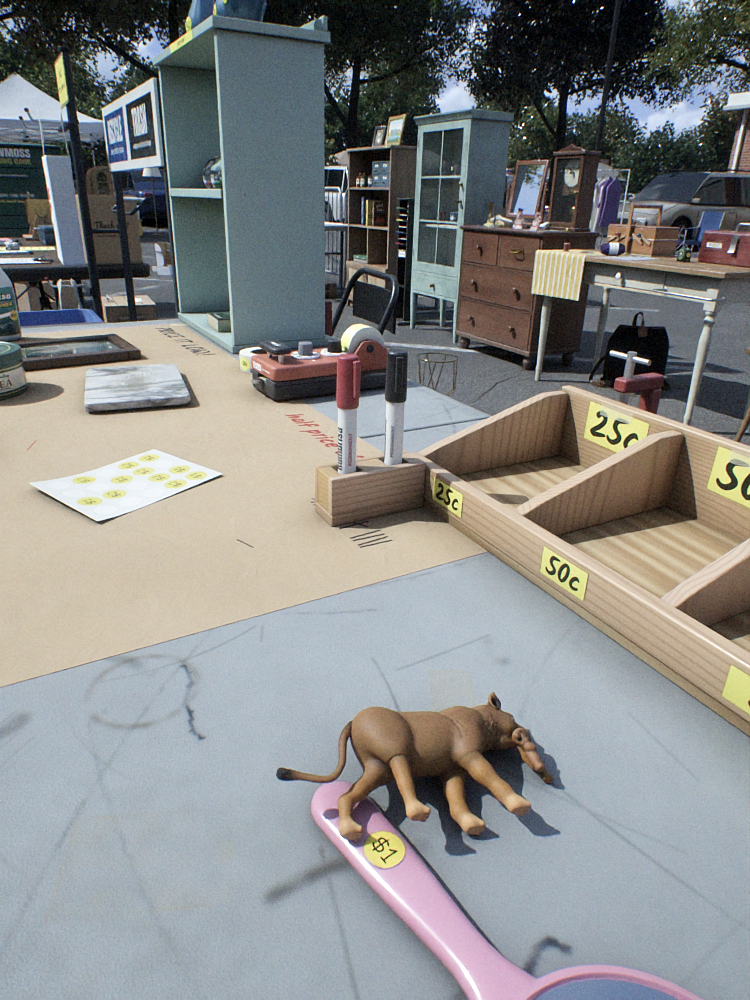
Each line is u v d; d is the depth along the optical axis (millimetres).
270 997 242
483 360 4535
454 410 922
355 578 511
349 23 30924
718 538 560
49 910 270
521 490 643
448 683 403
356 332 991
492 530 542
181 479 673
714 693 381
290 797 324
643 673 416
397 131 5559
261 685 398
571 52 34783
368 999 243
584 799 327
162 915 269
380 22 31586
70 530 571
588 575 454
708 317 2992
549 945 262
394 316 2031
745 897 282
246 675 406
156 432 807
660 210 3682
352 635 445
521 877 288
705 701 389
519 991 236
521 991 236
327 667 414
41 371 1063
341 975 250
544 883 286
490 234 4342
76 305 5255
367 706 384
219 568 519
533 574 508
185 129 1377
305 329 1258
